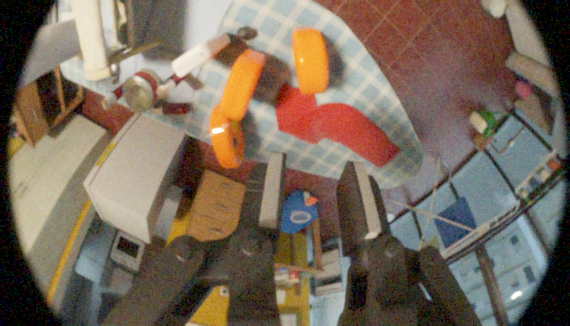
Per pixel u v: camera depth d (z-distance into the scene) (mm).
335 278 2504
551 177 617
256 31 278
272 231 58
